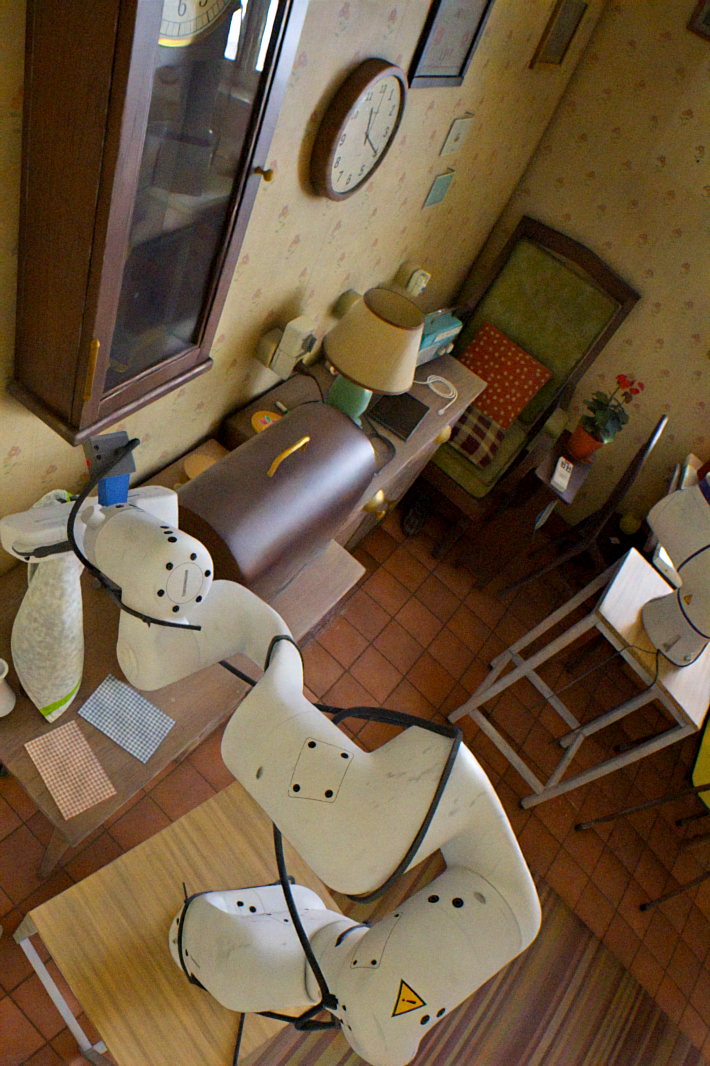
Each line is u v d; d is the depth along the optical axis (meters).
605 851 1.690
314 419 1.049
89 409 0.787
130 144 0.492
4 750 1.091
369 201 1.110
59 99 0.497
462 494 1.980
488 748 1.879
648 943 1.528
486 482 1.893
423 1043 1.456
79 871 1.720
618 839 1.707
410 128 0.984
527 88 1.160
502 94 1.102
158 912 0.930
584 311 1.649
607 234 1.504
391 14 0.692
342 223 1.110
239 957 0.534
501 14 0.835
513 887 0.364
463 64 0.894
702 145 1.078
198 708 1.130
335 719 0.461
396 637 2.076
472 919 0.363
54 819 1.037
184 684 1.152
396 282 1.523
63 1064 1.480
